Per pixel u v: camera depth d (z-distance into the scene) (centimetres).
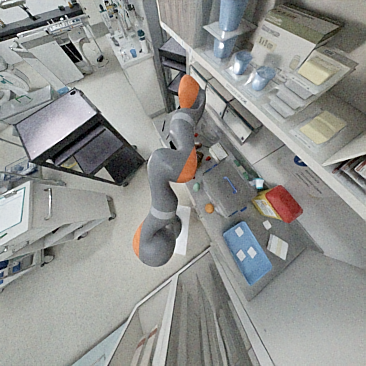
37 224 72.9
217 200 54.8
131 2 124.6
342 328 31.2
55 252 140.7
